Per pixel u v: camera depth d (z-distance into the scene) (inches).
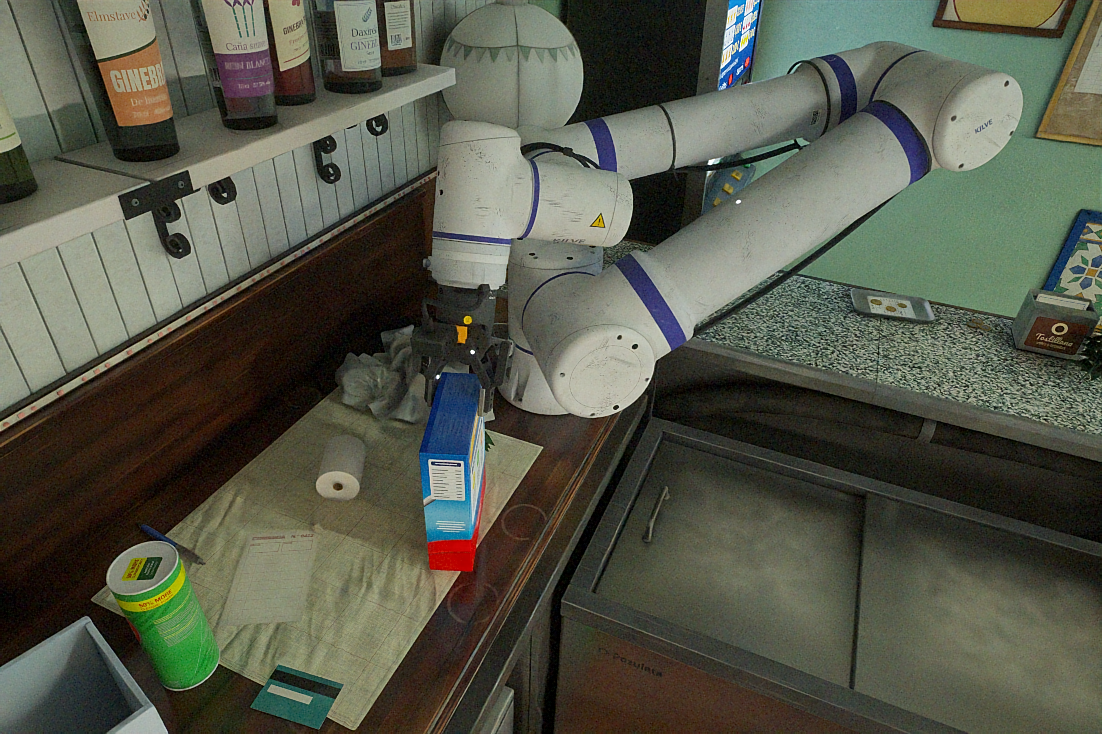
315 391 49.57
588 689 49.61
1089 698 41.45
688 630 44.04
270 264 45.16
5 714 23.00
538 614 43.23
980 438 52.56
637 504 54.14
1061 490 54.59
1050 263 96.17
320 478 39.66
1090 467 50.30
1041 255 96.11
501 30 51.33
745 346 56.11
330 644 33.25
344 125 39.68
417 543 38.47
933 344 57.37
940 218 98.77
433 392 36.43
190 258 39.85
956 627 45.18
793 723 42.60
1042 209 93.30
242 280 43.26
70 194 27.77
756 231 38.18
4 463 32.09
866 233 103.76
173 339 38.77
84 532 36.94
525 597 43.09
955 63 37.70
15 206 26.61
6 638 32.96
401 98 44.05
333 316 52.24
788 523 53.05
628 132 39.62
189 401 41.37
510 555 38.08
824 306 62.05
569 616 46.10
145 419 38.76
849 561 50.22
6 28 28.53
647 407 64.44
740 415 62.86
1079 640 44.70
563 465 44.14
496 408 48.69
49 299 32.94
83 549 37.14
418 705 30.99
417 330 32.59
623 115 40.26
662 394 65.10
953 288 102.85
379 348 54.36
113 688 25.94
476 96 52.65
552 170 34.37
